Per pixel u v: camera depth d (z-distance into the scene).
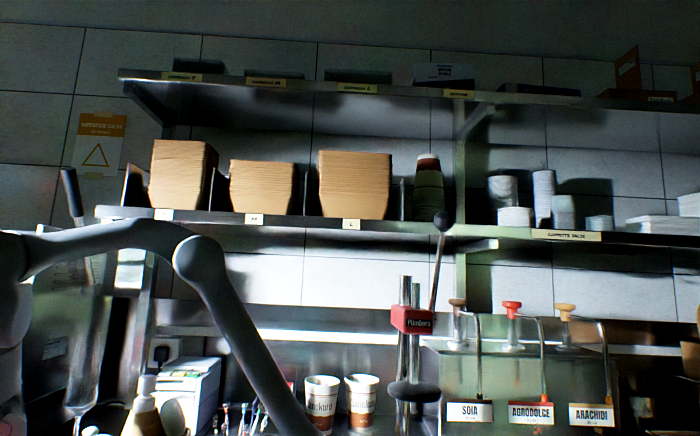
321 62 1.282
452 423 0.886
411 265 1.176
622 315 1.173
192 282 0.503
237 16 1.304
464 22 1.332
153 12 1.295
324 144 1.233
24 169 1.183
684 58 1.339
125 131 1.216
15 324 0.432
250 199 0.917
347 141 1.237
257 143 1.225
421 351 1.106
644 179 1.253
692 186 1.255
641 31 1.352
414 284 0.718
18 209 1.161
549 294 1.176
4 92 1.223
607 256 1.204
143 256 1.151
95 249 0.481
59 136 1.205
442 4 1.341
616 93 1.052
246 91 0.950
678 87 1.315
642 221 1.019
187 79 0.923
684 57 1.340
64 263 0.856
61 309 0.854
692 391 1.044
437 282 0.732
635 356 1.126
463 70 1.013
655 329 1.142
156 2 1.301
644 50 1.339
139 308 1.067
